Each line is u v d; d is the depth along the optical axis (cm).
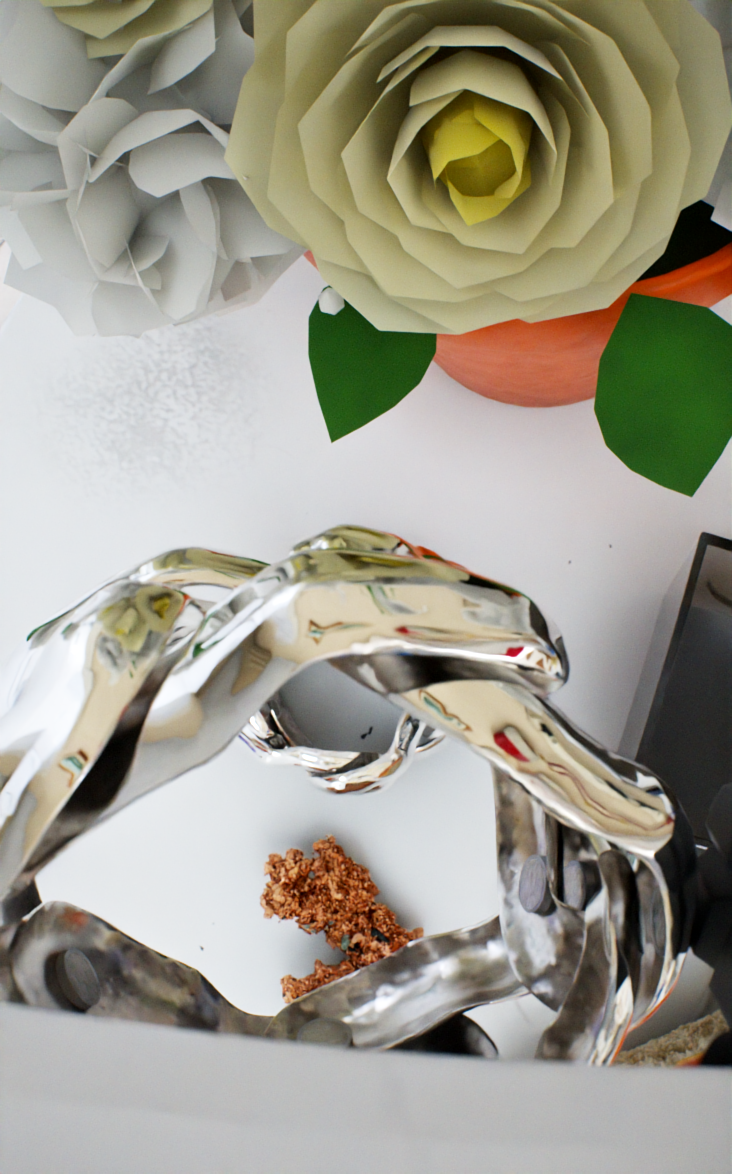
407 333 19.6
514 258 16.2
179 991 12.1
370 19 15.2
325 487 35.1
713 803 9.2
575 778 8.0
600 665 32.2
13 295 143.4
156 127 16.1
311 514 35.0
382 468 34.8
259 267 19.6
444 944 12.7
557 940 10.9
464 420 34.7
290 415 35.9
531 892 11.5
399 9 14.0
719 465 32.7
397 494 34.6
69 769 6.9
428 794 32.3
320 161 15.5
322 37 14.4
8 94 16.3
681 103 15.3
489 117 14.2
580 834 11.7
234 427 36.2
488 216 14.8
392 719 33.0
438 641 7.7
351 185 15.1
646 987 9.6
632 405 19.5
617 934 8.5
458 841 31.8
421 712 7.8
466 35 13.9
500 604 8.3
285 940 32.1
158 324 19.2
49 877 34.0
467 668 8.1
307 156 15.1
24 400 38.1
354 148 15.0
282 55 15.3
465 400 34.8
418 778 32.5
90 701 7.2
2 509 37.3
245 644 7.5
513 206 16.1
